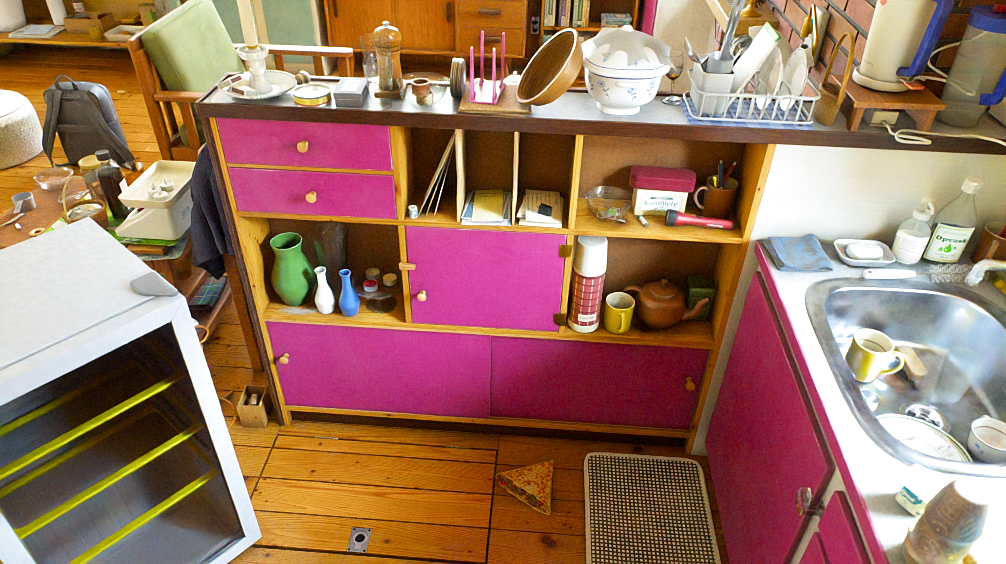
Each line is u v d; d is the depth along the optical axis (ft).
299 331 6.591
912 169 5.123
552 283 6.007
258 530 6.214
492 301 6.176
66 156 11.894
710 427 6.674
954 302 5.008
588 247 5.804
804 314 4.807
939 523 3.056
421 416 7.144
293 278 6.339
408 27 14.648
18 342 4.255
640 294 6.300
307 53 11.378
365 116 5.189
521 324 6.309
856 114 4.943
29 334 4.315
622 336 6.304
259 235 6.299
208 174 6.481
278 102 5.309
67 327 4.373
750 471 5.420
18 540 4.462
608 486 6.820
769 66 5.186
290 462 7.021
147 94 9.793
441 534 6.394
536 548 6.296
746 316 5.753
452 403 7.018
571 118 5.156
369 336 6.560
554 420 7.106
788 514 4.598
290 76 5.563
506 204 5.895
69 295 4.631
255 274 6.261
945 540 3.070
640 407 6.898
